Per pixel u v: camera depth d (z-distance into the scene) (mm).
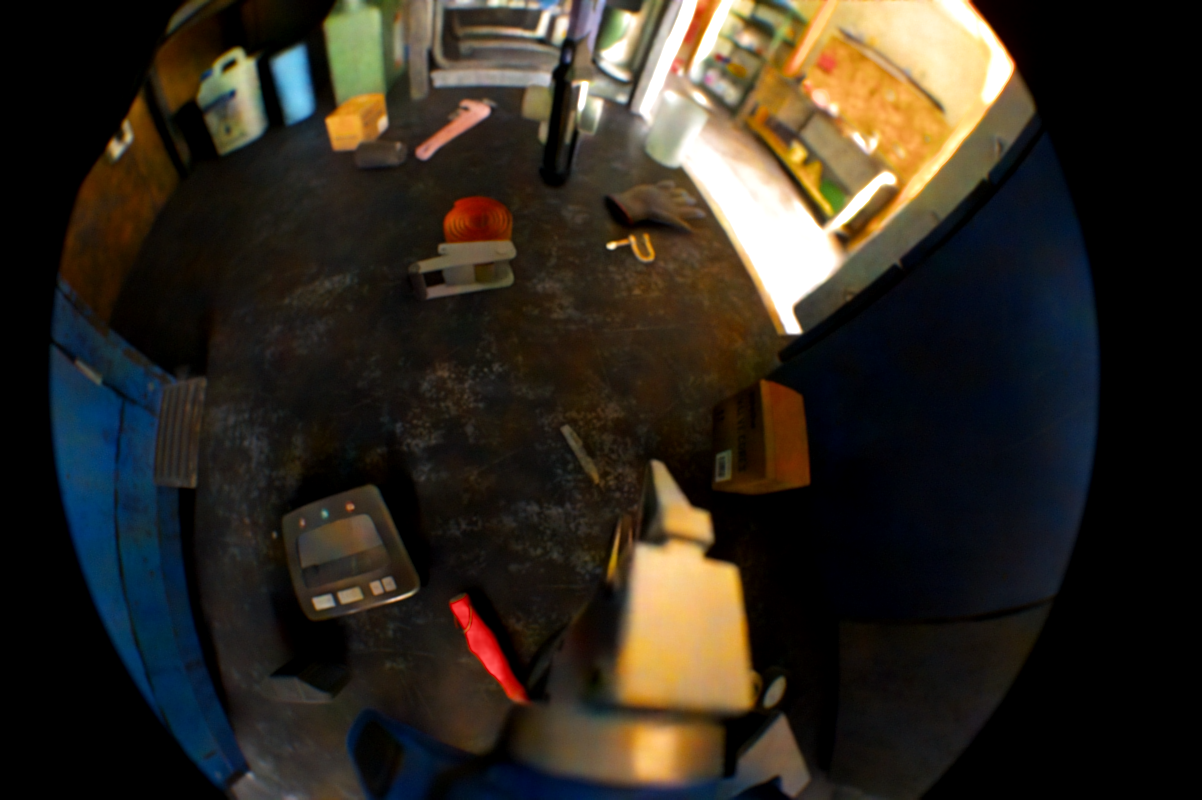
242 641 116
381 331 298
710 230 519
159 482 85
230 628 115
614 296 390
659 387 353
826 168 2206
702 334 404
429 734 151
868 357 239
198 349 209
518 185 439
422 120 479
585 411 320
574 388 327
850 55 1250
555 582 248
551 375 327
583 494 286
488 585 233
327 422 247
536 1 418
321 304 289
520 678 202
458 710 173
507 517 262
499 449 284
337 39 303
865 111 1459
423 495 250
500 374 313
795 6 1324
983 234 80
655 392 349
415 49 407
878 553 208
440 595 218
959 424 130
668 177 565
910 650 117
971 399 117
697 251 478
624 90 671
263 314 260
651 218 467
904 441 195
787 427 266
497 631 217
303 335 269
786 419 269
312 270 301
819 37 1454
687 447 332
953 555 110
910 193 1297
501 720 177
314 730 104
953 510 124
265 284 274
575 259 400
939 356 153
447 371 300
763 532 311
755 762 158
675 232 483
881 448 224
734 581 65
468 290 338
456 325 322
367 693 153
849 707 159
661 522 79
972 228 91
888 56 860
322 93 500
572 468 294
